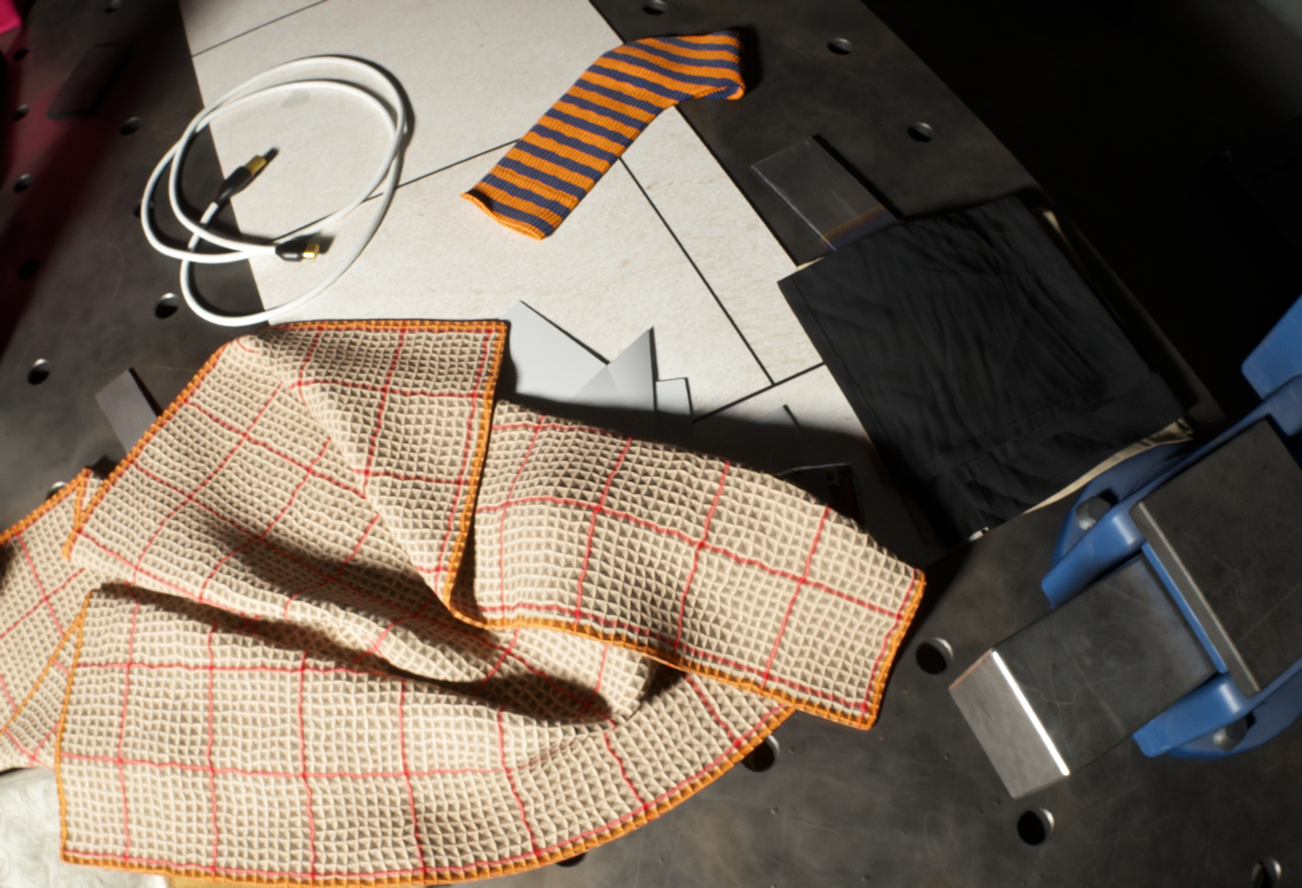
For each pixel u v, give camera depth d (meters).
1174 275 1.625
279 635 0.464
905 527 0.498
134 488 0.503
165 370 0.552
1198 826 0.424
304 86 0.652
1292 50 1.963
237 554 0.475
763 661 0.463
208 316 0.563
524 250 0.581
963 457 0.504
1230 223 1.687
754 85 0.647
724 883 0.424
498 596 0.472
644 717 0.455
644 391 0.531
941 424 0.512
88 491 0.503
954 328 0.532
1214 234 1.672
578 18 0.680
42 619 0.479
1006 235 0.569
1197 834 0.422
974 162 0.615
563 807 0.438
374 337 0.551
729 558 0.457
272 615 0.453
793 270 0.571
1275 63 1.933
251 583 0.459
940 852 0.427
